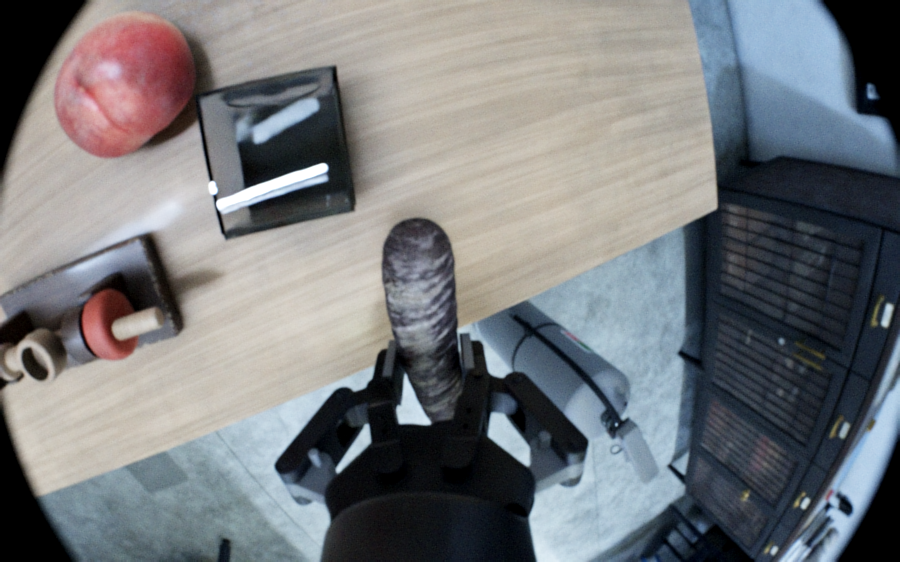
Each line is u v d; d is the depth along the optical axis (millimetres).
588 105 304
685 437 2199
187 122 214
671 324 1728
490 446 149
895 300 635
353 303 298
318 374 308
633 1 281
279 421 1240
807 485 1074
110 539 1145
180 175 224
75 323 152
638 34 294
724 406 1533
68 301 200
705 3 1210
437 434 158
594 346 1588
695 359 1725
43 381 140
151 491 1152
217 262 253
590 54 288
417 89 259
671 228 381
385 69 247
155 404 267
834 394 913
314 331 295
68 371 228
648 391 1845
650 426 1976
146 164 212
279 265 270
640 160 340
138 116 153
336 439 170
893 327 652
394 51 244
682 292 1682
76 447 247
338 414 172
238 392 290
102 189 204
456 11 245
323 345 301
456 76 264
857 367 805
